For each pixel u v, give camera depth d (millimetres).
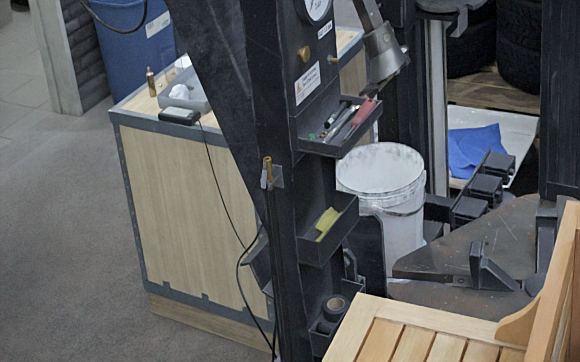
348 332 1382
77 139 4575
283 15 1446
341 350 1351
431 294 1848
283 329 1709
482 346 1326
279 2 1440
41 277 3603
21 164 4427
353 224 1720
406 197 2172
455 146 3650
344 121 1579
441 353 1323
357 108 1611
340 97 1652
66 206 4037
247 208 2821
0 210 4084
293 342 1744
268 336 3016
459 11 2164
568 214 1205
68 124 4734
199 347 3123
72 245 3766
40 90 5149
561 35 3049
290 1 1453
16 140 4654
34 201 4111
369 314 1412
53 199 4104
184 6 1964
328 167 1735
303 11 1455
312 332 1708
